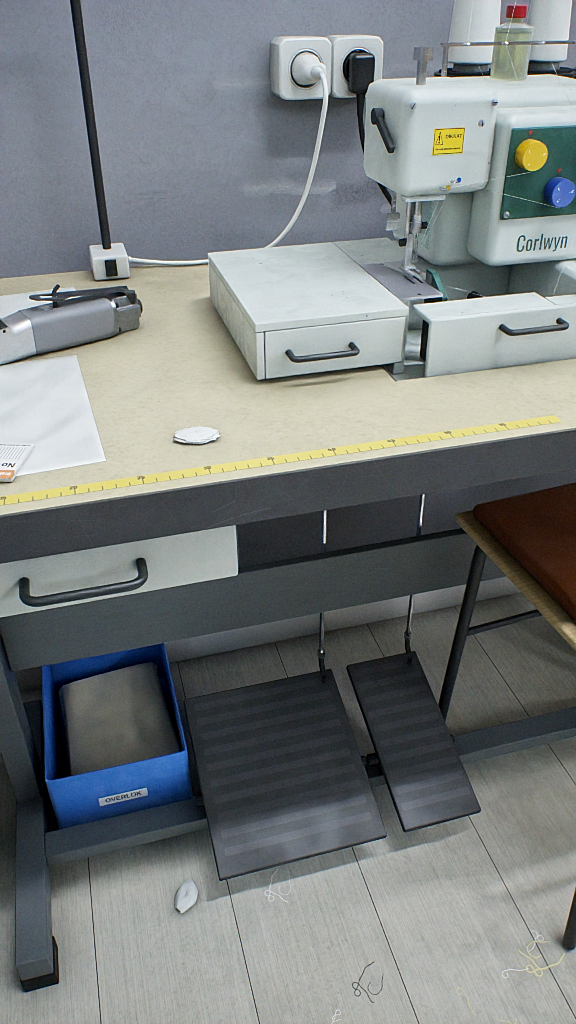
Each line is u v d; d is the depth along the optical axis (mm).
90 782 1108
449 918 1073
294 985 1002
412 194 722
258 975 1013
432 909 1084
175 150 1008
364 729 1347
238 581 1073
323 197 1092
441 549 1144
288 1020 968
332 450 621
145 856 1153
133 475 592
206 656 1495
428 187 718
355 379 730
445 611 1595
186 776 1157
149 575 637
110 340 814
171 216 1051
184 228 1064
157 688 1312
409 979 1007
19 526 557
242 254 858
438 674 1451
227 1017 971
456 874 1126
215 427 655
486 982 1003
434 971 1015
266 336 694
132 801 1155
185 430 639
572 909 998
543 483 1498
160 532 592
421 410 677
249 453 618
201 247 1084
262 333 692
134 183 1016
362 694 1231
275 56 955
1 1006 982
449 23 1012
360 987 1000
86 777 1100
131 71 946
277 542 1401
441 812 1118
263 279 786
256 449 624
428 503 1447
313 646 1515
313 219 1105
